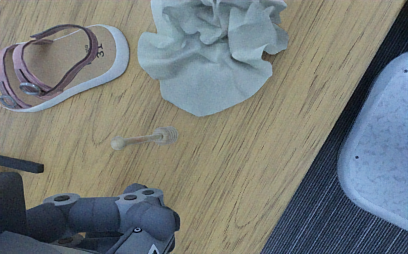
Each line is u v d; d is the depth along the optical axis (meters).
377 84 0.829
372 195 0.848
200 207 0.394
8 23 0.468
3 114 0.484
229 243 0.386
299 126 0.350
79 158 0.446
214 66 0.374
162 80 0.396
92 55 0.360
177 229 0.137
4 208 0.082
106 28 0.387
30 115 0.468
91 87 0.423
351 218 1.103
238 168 0.375
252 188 0.372
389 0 0.314
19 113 0.474
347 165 0.862
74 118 0.444
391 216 0.838
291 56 0.347
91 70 0.404
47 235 0.129
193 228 0.399
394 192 0.831
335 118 0.338
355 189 0.860
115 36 0.385
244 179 0.374
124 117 0.418
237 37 0.324
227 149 0.378
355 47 0.327
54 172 0.462
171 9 0.355
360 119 0.848
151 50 0.378
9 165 0.472
